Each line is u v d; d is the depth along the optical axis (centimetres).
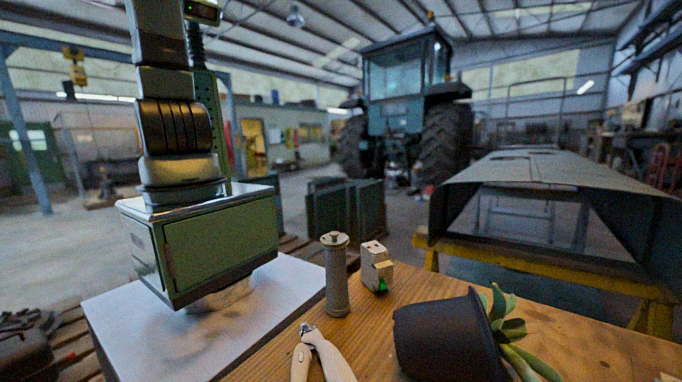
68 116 739.3
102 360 56.7
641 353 32.7
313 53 1198.6
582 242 173.6
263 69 1244.1
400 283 50.8
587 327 37.3
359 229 249.0
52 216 445.4
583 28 1025.6
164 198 44.0
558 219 312.9
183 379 36.0
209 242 46.3
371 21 1060.4
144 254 44.4
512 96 1251.8
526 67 1196.8
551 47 1129.3
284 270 65.3
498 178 84.2
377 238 269.2
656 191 64.5
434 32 426.6
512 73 1234.6
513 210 282.9
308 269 65.2
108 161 751.3
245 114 798.4
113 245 296.0
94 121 785.0
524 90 1219.4
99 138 789.0
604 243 242.3
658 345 33.7
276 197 221.8
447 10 1021.5
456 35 1305.0
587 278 83.6
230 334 44.1
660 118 577.5
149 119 41.5
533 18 989.5
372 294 47.6
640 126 646.7
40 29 682.3
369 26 1095.1
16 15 649.0
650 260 77.3
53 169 725.0
